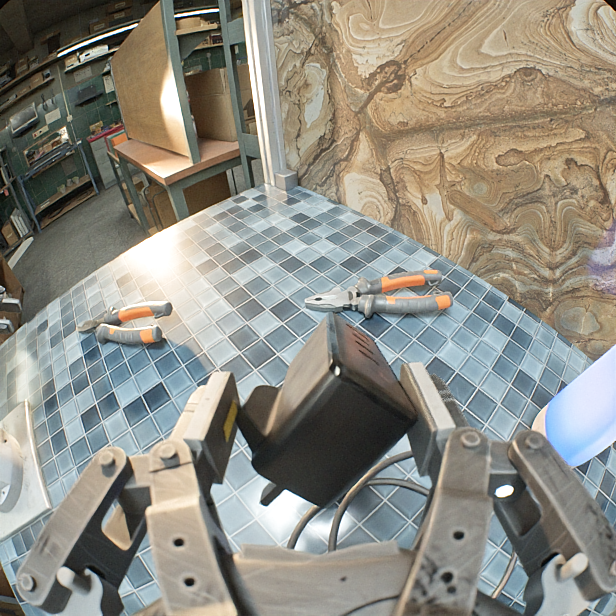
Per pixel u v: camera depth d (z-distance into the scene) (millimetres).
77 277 1950
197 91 889
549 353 313
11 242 2616
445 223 414
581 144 184
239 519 227
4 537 143
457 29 203
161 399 314
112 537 56
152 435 283
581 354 303
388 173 444
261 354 350
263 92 481
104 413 299
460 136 310
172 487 58
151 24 514
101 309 422
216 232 535
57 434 274
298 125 526
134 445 274
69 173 3169
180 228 561
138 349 363
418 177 404
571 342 317
